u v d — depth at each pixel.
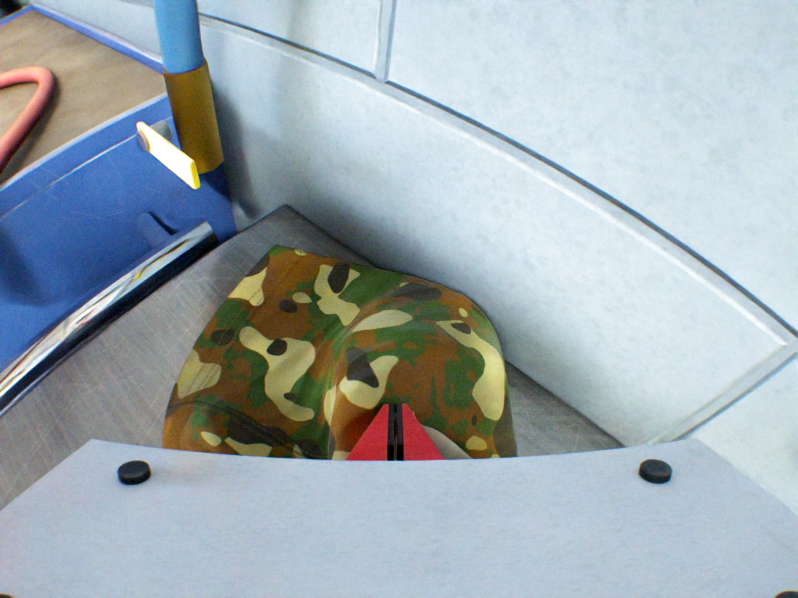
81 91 0.268
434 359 0.173
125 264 0.296
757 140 0.097
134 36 0.300
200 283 0.244
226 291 0.243
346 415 0.149
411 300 0.217
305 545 0.051
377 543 0.053
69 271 0.253
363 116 0.199
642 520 0.054
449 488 0.066
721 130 0.104
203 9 0.221
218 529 0.053
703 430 0.172
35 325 0.246
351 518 0.058
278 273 0.253
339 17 0.169
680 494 0.058
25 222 0.205
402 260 0.249
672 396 0.175
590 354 0.196
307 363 0.219
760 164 0.100
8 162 0.193
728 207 0.115
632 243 0.149
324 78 0.199
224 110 0.276
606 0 0.103
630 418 0.201
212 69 0.255
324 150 0.234
